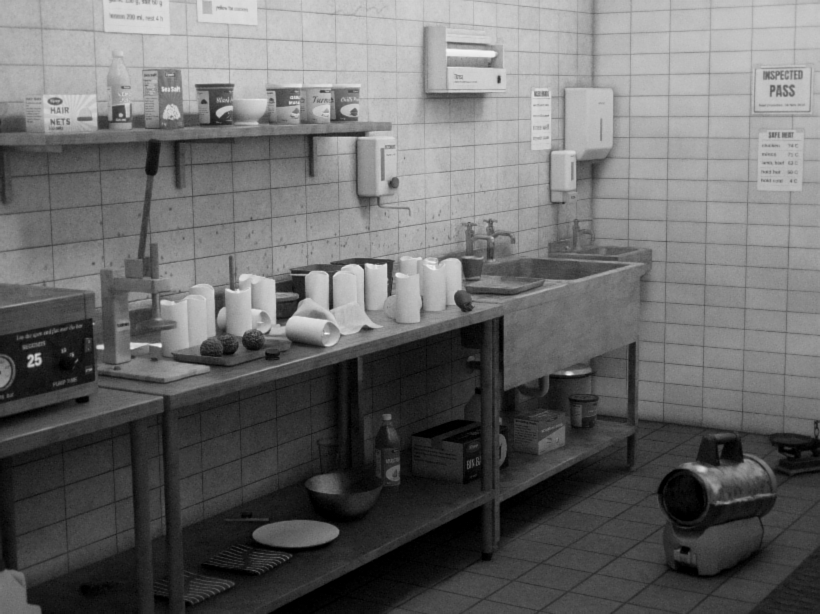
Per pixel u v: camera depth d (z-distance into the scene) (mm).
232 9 4493
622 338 5726
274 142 4731
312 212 4944
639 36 6666
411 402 5604
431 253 5653
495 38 5973
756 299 6530
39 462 3930
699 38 6509
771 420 6569
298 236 4884
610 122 6727
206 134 4015
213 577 3930
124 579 3961
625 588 4556
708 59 6499
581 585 4589
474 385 6035
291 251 4856
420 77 5486
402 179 5429
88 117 3751
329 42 4957
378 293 4627
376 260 4950
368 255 5265
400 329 4247
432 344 5711
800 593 4475
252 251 4673
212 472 4578
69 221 3961
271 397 4819
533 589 4556
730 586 4564
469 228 5791
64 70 3904
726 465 4752
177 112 4054
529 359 5027
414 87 5454
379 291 4627
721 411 6697
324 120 4619
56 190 3911
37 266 3872
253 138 4634
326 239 5028
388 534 4343
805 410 6475
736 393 6645
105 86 4043
